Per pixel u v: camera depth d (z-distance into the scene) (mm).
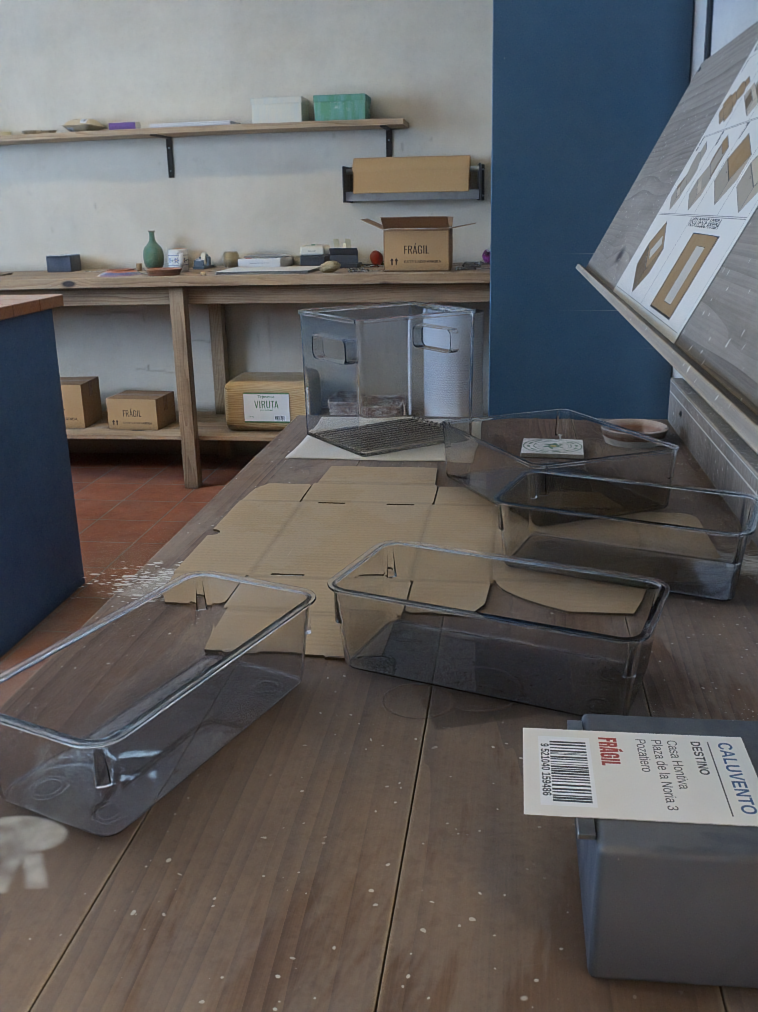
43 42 4123
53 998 424
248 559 959
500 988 427
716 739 487
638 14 1472
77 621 2759
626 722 507
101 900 488
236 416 4078
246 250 4293
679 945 417
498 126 1553
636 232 1100
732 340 518
